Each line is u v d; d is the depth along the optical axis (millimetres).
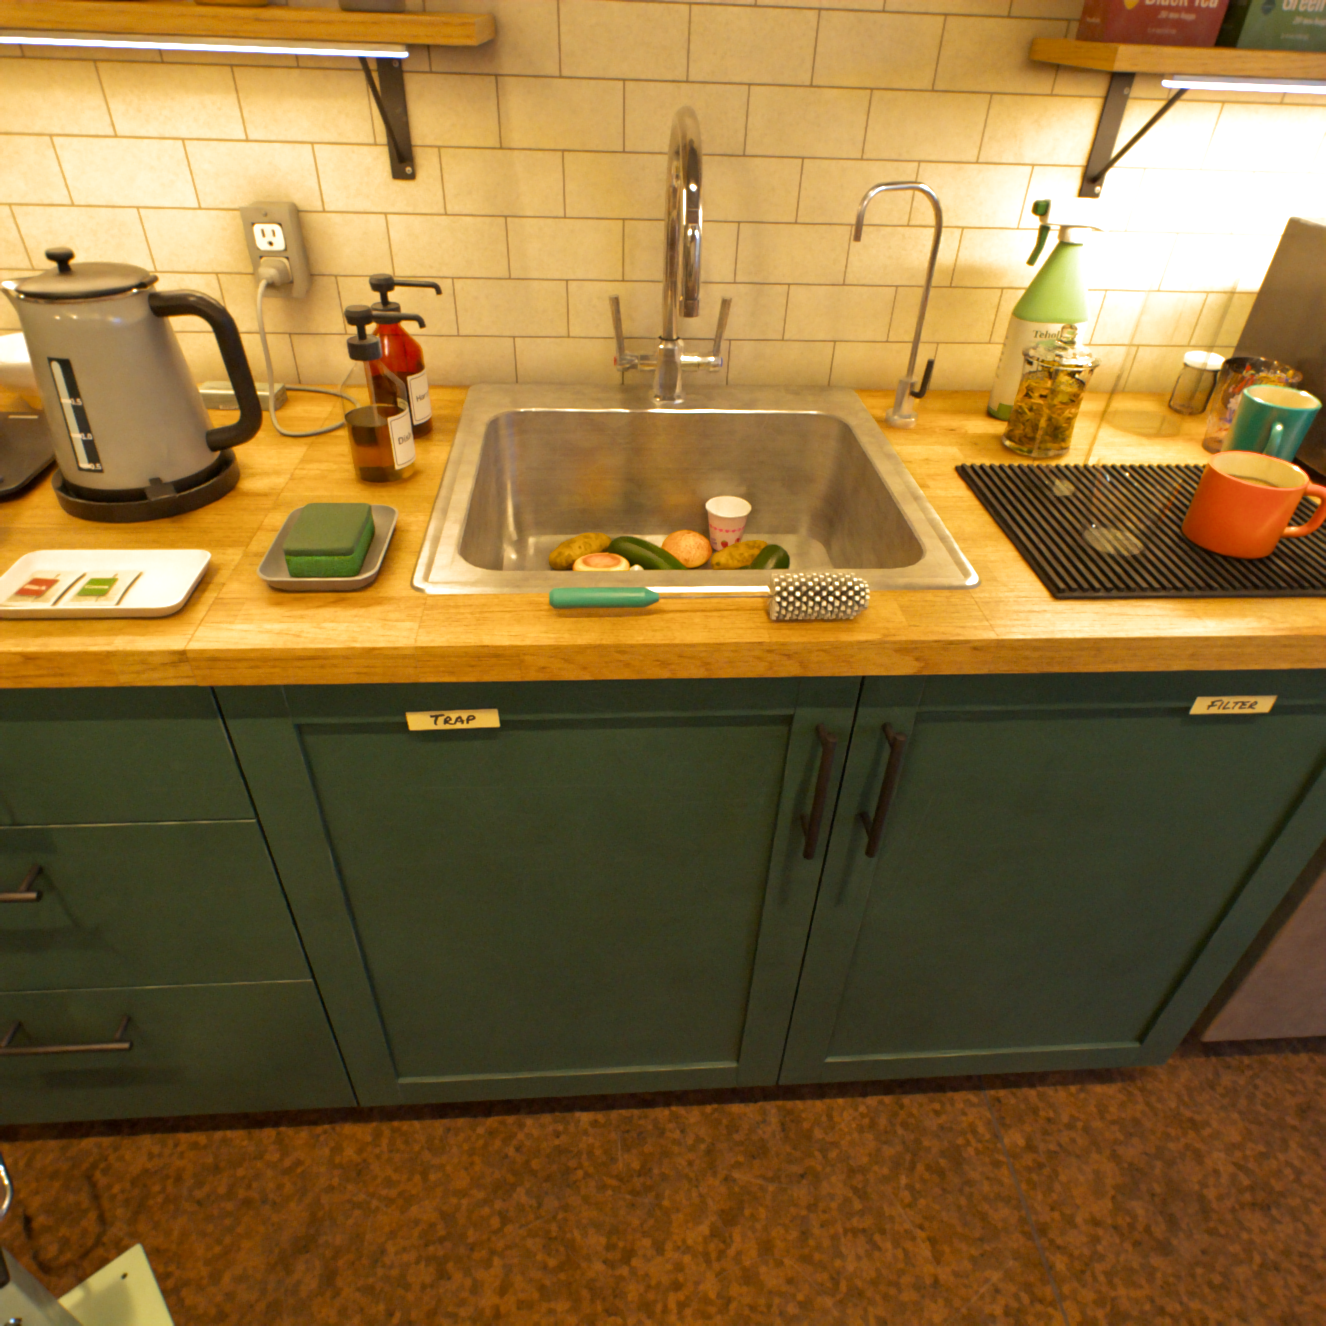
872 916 1085
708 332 1250
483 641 771
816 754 901
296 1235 1216
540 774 902
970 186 1161
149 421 886
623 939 1077
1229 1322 1173
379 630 778
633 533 1314
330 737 853
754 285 1216
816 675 813
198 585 826
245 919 993
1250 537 898
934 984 1185
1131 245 1220
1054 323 1146
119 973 1035
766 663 800
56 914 966
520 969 1099
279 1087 1209
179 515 932
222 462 982
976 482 1044
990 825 998
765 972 1126
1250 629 829
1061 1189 1298
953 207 1175
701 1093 1393
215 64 1027
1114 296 1260
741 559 1222
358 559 840
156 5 820
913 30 1054
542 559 1258
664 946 1092
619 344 1196
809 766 911
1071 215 1086
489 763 888
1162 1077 1441
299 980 1069
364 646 759
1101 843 1031
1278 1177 1323
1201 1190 1304
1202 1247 1243
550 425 1212
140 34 836
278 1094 1220
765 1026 1203
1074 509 995
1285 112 1135
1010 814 989
